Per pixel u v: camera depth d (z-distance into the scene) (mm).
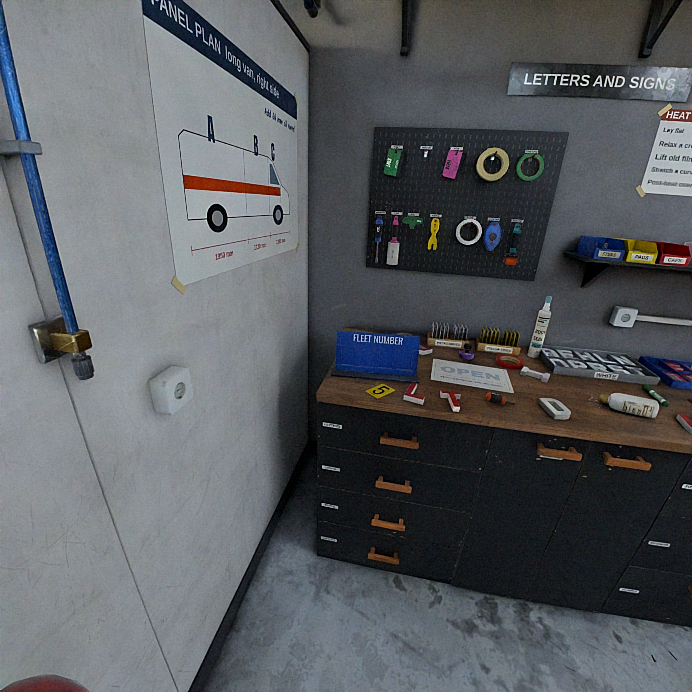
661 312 1465
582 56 1196
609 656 1183
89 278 545
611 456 1016
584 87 1227
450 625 1280
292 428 1772
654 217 1339
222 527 1112
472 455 1138
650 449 1004
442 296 1637
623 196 1335
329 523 1403
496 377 1311
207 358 919
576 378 1332
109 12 508
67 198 491
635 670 1140
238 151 941
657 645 1213
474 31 1233
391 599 1365
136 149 603
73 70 470
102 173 543
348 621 1282
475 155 1376
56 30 437
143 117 607
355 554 1445
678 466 1006
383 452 1207
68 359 525
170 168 692
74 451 552
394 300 1692
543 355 1471
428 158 1414
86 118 501
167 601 848
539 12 1173
